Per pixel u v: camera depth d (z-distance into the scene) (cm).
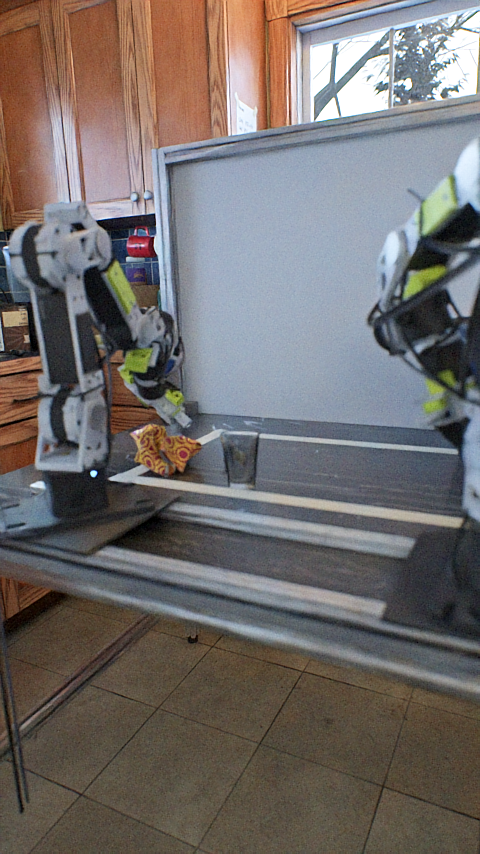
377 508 91.8
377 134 130.5
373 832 119.2
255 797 128.4
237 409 163.3
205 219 154.4
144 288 240.4
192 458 123.3
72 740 147.0
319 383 150.5
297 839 118.3
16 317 192.1
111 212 216.3
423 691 159.8
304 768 135.7
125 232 252.0
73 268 77.9
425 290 59.7
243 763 137.8
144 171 206.1
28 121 225.0
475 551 58.9
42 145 224.6
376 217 134.8
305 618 62.0
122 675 171.3
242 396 161.6
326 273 143.1
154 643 186.4
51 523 81.2
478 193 56.1
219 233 153.5
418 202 130.0
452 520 86.1
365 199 135.0
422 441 129.8
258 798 128.2
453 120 122.0
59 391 84.3
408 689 160.8
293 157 140.2
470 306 130.1
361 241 137.5
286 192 142.9
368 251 137.3
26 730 122.2
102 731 149.6
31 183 231.2
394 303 76.1
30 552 80.7
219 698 160.1
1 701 162.2
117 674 171.8
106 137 211.0
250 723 150.4
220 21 181.9
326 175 137.7
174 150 149.5
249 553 77.9
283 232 145.6
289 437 137.6
